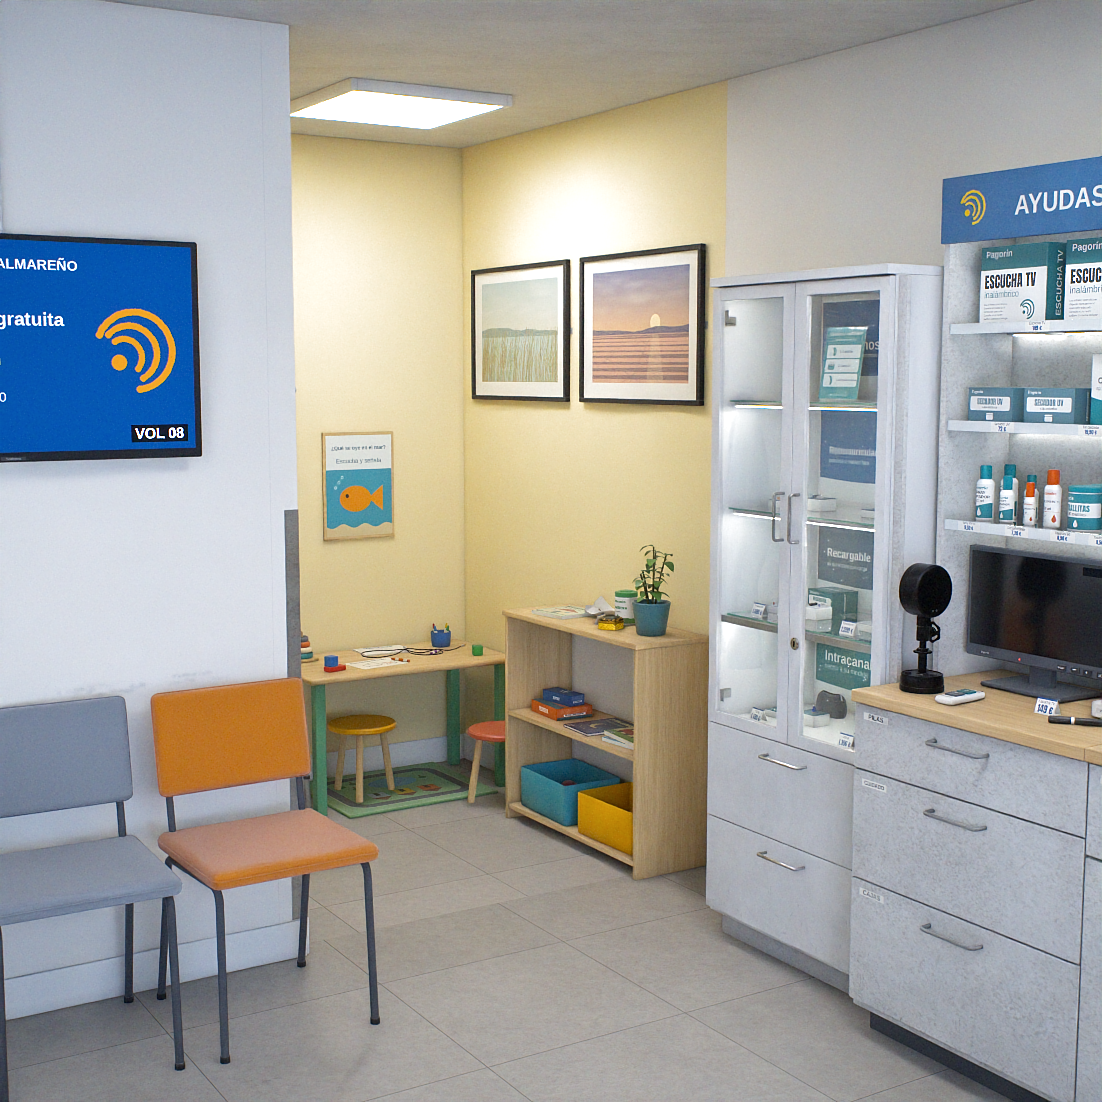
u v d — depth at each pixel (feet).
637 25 13.569
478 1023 12.974
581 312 18.575
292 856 12.481
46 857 12.477
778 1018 13.075
